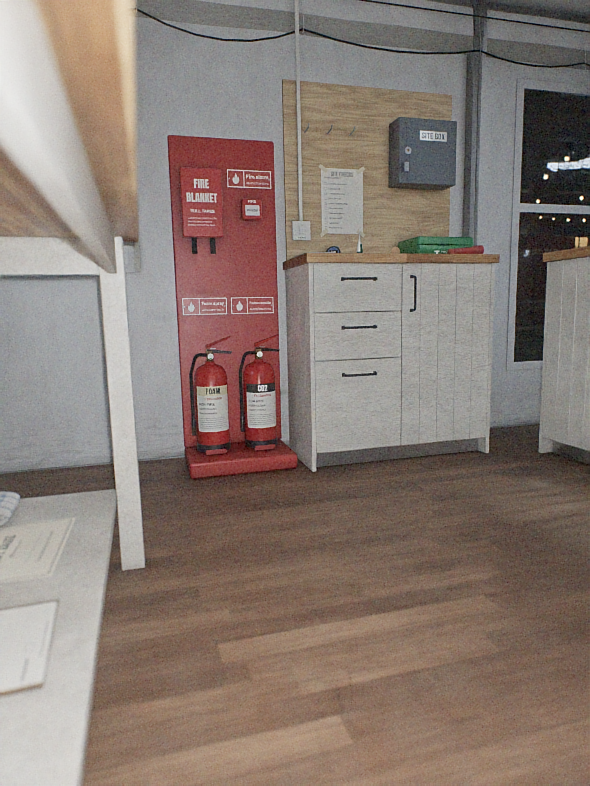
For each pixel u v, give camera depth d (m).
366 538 1.638
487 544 1.578
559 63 2.807
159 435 2.588
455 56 2.725
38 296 2.362
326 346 2.255
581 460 2.371
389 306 2.306
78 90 0.463
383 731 0.890
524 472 2.248
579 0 2.777
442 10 2.588
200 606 1.281
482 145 2.834
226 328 2.484
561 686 0.985
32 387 2.406
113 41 0.381
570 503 1.887
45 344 2.396
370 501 1.952
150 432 2.577
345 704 0.952
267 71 2.490
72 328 2.418
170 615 1.246
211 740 0.879
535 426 3.093
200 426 2.373
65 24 0.357
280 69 2.505
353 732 0.889
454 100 2.757
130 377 1.399
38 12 0.343
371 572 1.427
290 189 2.489
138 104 2.365
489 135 2.835
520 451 2.572
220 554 1.553
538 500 1.923
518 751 0.844
